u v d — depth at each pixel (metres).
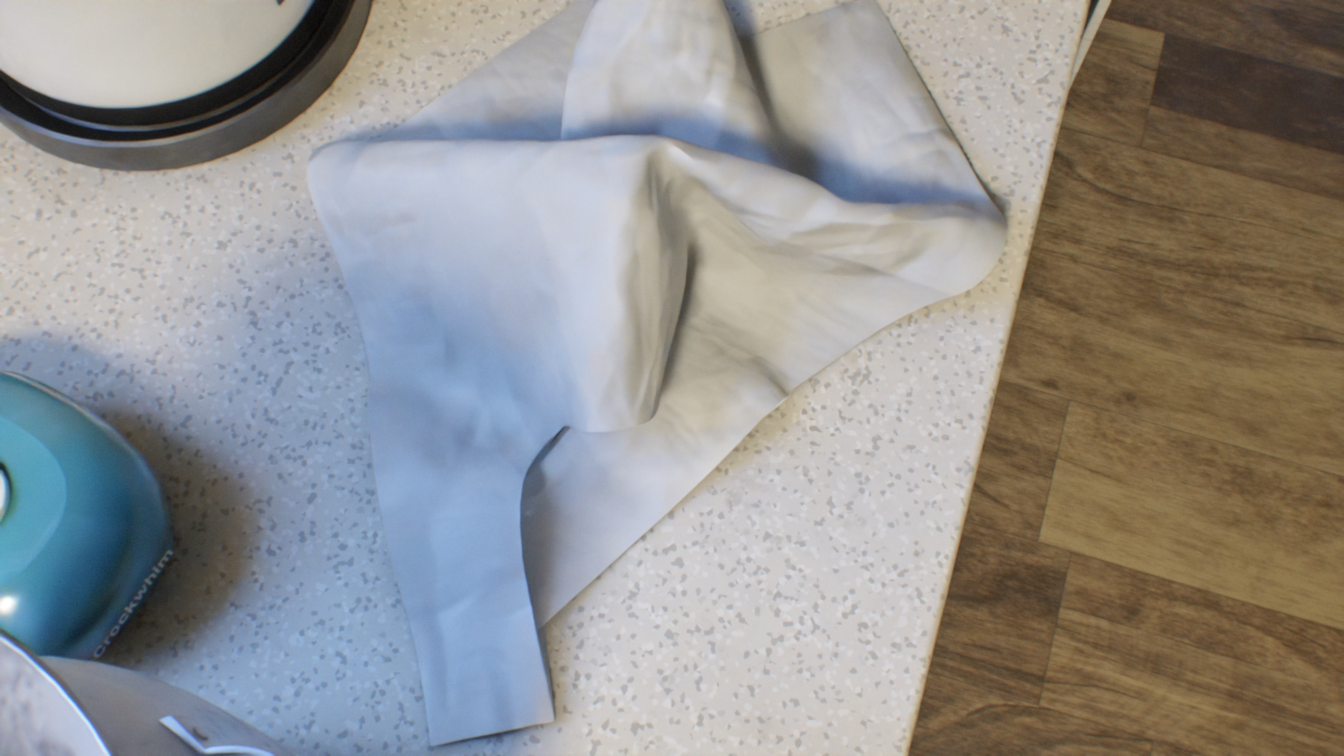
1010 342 1.533
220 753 0.331
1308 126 1.630
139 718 0.331
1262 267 1.566
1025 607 1.431
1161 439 1.495
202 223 0.621
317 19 0.632
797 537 0.572
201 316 0.605
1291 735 1.388
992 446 1.492
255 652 0.555
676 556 0.569
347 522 0.574
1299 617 1.429
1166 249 1.574
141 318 0.605
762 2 0.663
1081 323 1.542
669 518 0.575
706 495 0.578
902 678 0.553
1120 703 1.398
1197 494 1.474
